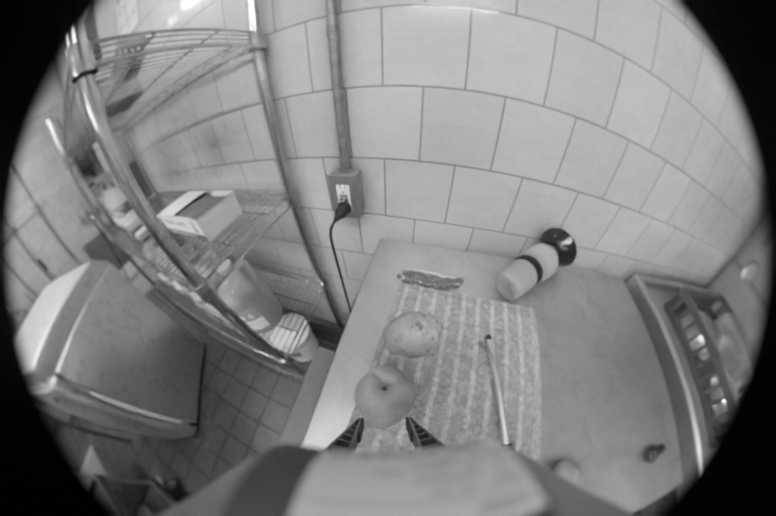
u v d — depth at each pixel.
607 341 0.274
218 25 0.227
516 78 0.252
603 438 0.150
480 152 0.368
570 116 0.258
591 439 0.157
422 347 0.262
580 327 0.310
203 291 0.279
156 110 0.391
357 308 0.377
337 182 0.445
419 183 0.451
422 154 0.402
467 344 0.314
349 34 0.257
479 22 0.203
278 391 0.933
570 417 0.196
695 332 0.185
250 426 0.758
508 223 0.459
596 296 0.359
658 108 0.151
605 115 0.224
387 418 0.189
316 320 1.127
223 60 0.294
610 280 0.388
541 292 0.385
